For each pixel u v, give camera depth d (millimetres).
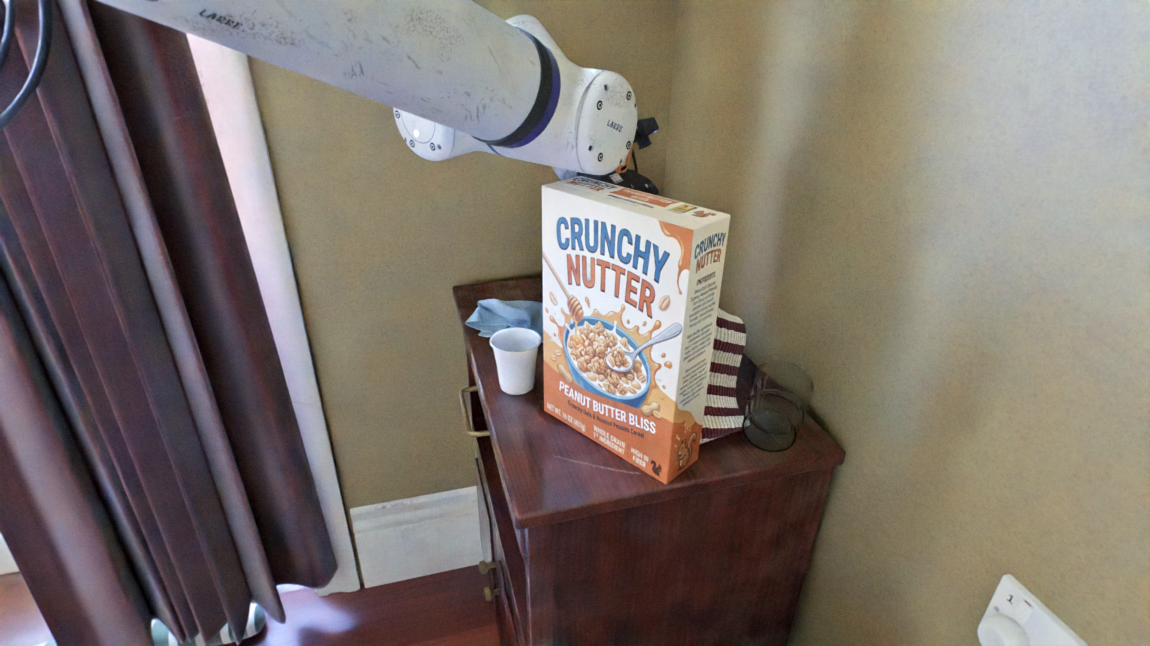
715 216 597
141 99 892
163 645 1314
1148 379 463
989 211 571
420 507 1450
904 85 648
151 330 1001
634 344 667
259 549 1200
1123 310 473
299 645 1368
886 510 748
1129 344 472
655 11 1101
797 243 855
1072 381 517
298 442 1225
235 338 1064
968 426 621
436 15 429
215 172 948
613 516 722
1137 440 475
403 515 1443
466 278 1231
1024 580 581
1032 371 549
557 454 752
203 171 927
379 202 1118
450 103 478
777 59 849
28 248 867
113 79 888
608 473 723
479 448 1214
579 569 747
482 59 470
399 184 1114
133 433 1027
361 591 1494
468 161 1129
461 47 452
